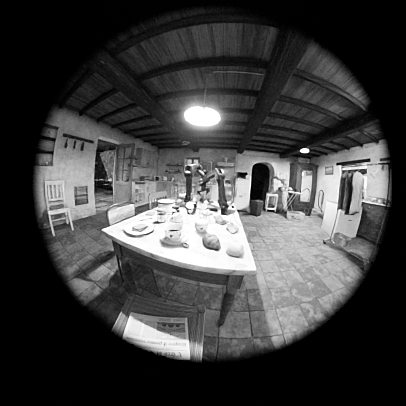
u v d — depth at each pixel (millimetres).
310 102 1056
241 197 3749
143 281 758
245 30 382
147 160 3636
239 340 298
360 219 1164
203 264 368
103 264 748
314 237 1660
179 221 630
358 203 919
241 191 3740
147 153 3583
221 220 850
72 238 830
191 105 1699
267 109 1295
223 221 846
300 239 1690
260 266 1144
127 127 2371
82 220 1411
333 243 1266
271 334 296
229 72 937
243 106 1625
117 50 383
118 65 543
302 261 1078
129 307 256
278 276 918
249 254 437
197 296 718
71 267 444
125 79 725
